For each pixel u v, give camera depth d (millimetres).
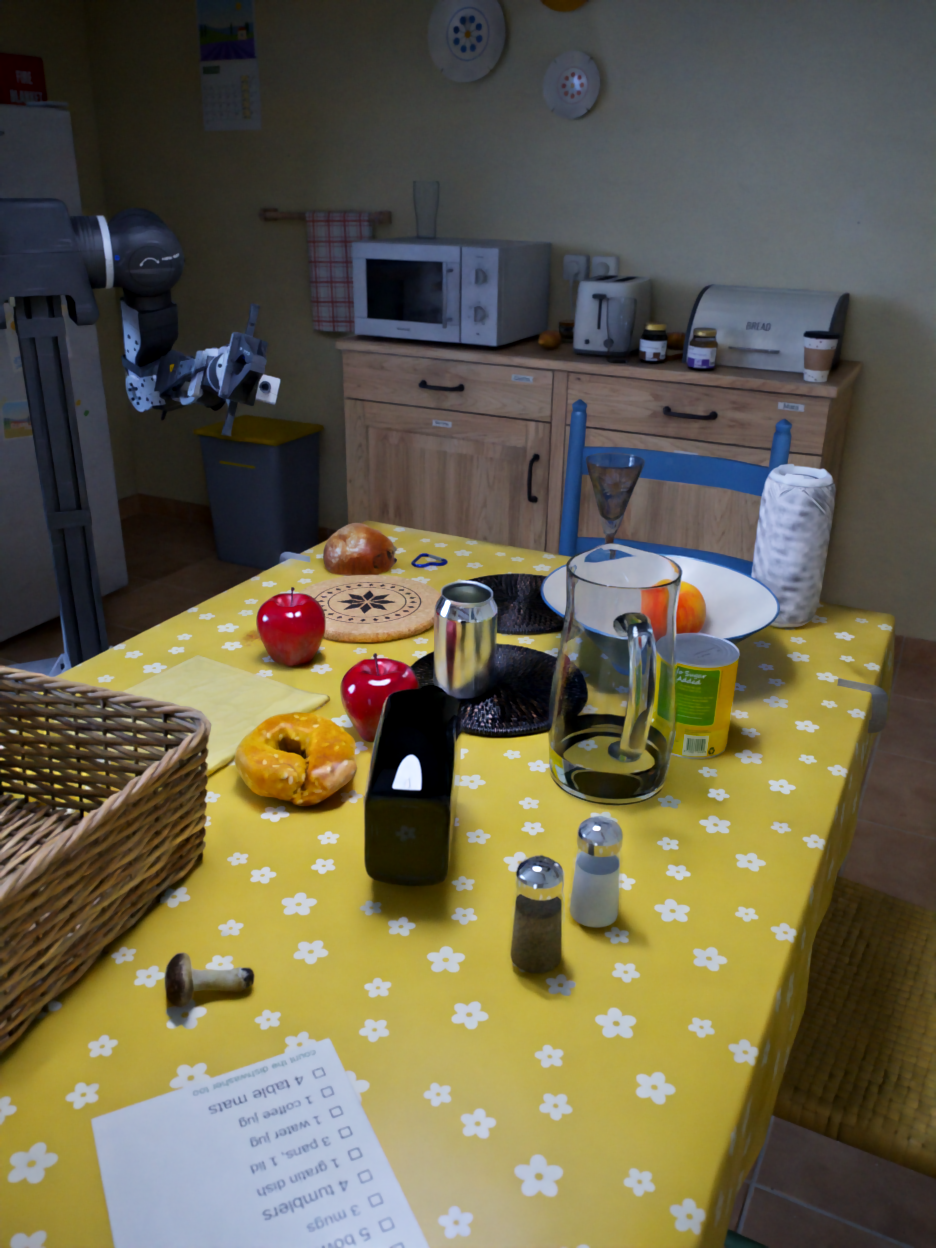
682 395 2538
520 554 1527
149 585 3416
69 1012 679
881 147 2512
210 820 886
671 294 2879
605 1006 691
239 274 3532
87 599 1572
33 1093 617
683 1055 652
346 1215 545
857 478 2822
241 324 3603
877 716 1131
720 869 831
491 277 2687
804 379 2423
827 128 2552
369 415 2986
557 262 2998
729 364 2578
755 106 2610
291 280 3443
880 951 1181
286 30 3130
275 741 933
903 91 2449
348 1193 557
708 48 2612
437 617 1042
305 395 3584
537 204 2964
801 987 822
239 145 3351
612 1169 575
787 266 2711
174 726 814
